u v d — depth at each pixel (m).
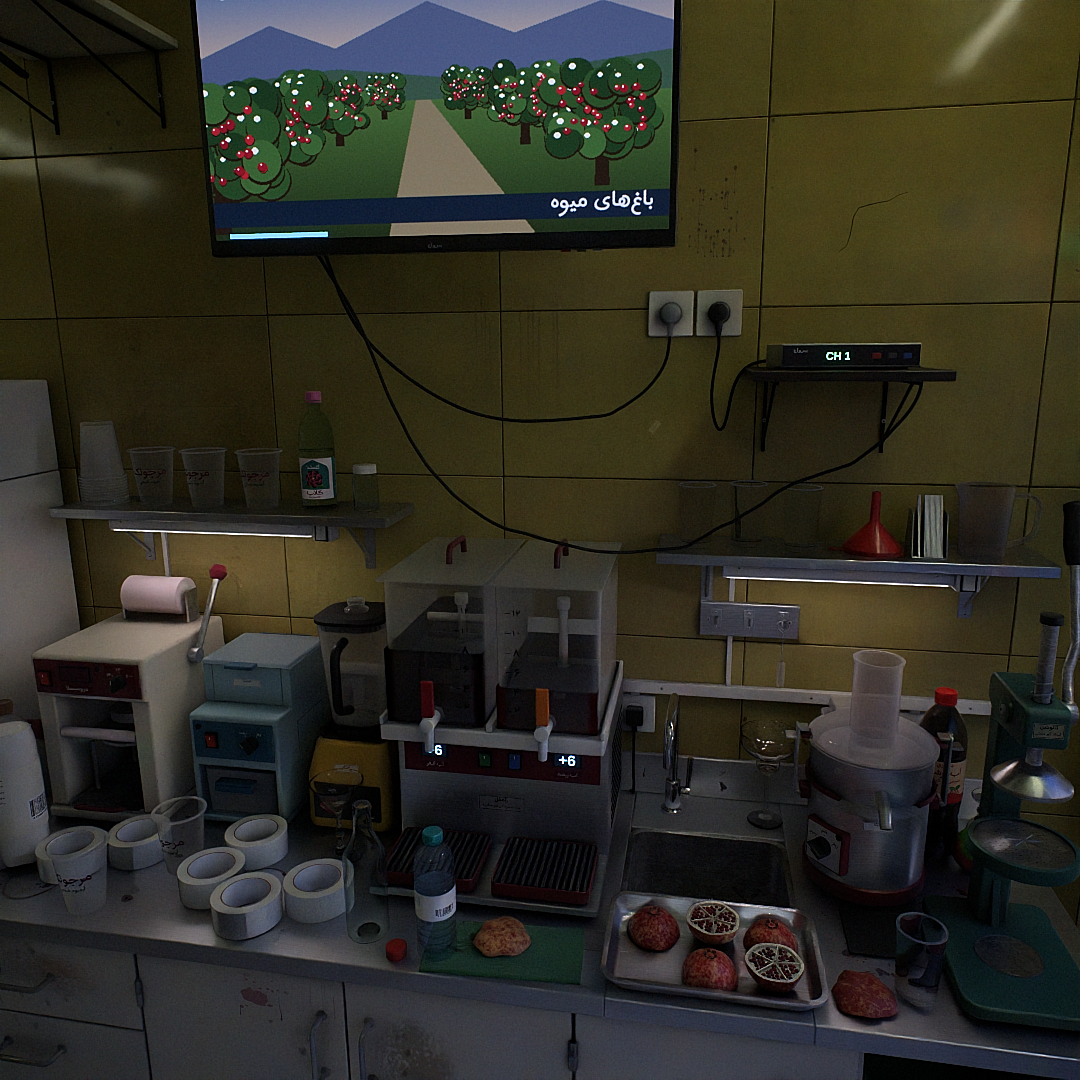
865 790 1.405
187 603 1.842
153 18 1.684
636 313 1.634
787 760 1.773
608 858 1.598
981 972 1.258
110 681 1.613
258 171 1.311
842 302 1.564
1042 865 1.200
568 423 1.704
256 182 1.315
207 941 1.382
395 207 1.295
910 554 1.527
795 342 1.593
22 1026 1.521
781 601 1.703
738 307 1.587
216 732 1.669
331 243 1.320
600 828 1.558
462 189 1.276
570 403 1.695
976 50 1.440
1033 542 1.591
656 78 1.209
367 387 1.766
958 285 1.522
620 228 1.259
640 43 1.202
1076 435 1.539
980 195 1.485
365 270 1.714
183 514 1.718
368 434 1.788
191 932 1.404
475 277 1.677
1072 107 1.432
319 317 1.753
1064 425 1.539
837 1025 1.201
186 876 1.472
